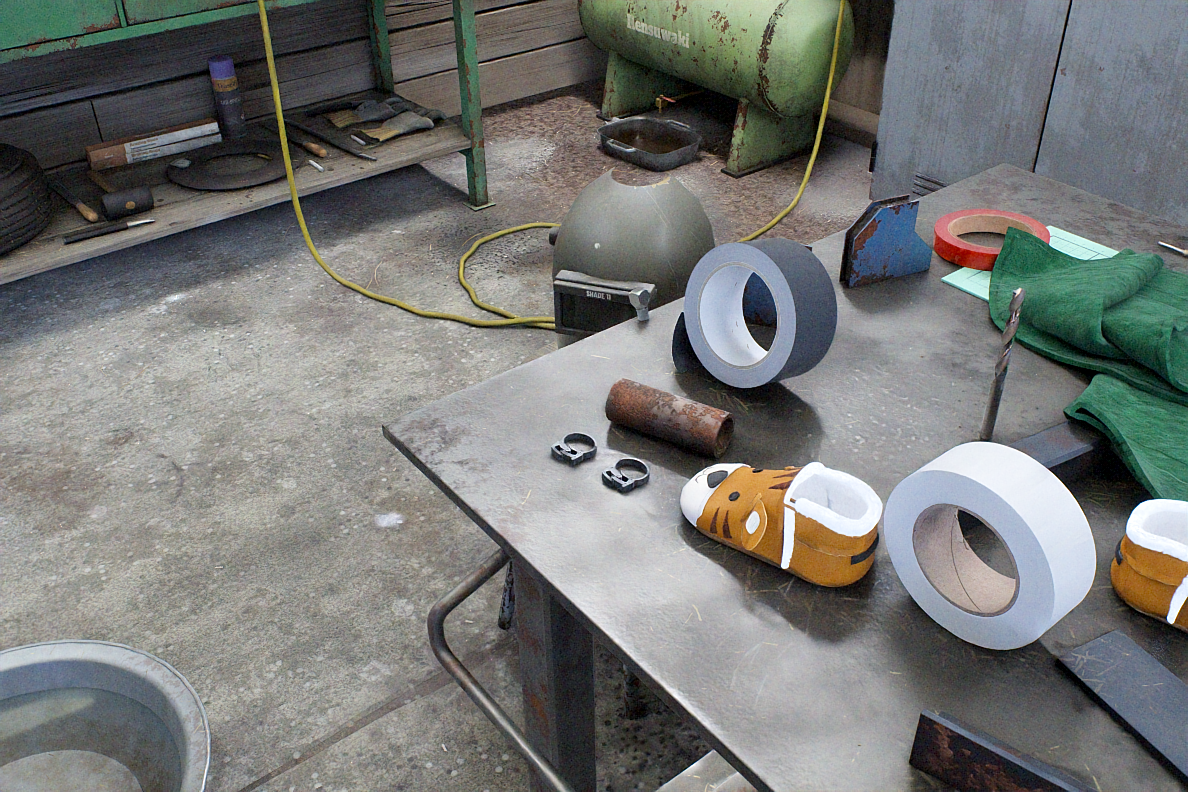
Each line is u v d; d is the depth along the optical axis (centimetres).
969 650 62.8
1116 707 58.5
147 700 146.8
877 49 339.6
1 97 267.0
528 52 359.6
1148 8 212.2
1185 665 61.6
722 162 328.2
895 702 59.8
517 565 87.9
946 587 63.6
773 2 289.7
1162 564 62.8
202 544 189.6
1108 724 58.3
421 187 316.2
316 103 321.1
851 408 83.1
